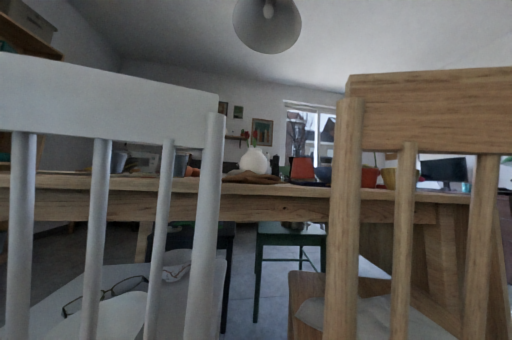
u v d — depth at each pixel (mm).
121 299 340
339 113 159
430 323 392
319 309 396
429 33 1976
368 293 482
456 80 149
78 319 305
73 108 173
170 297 422
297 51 2355
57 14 1775
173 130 201
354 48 2248
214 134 210
